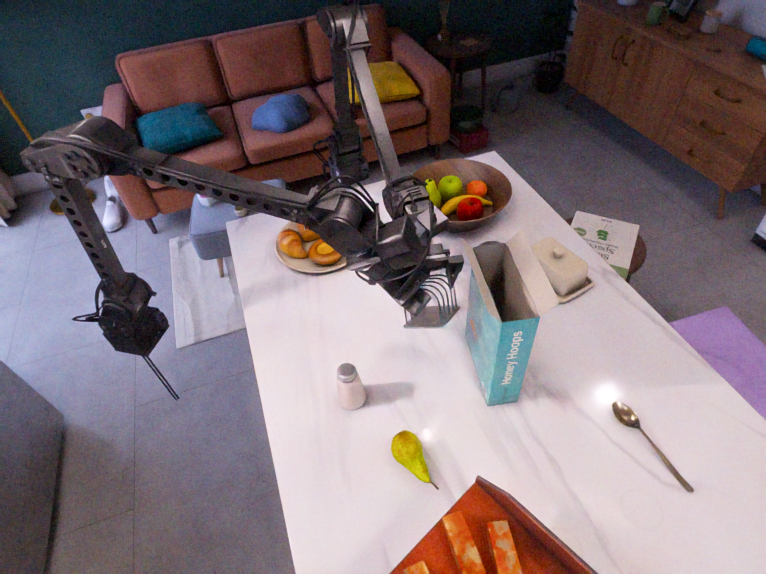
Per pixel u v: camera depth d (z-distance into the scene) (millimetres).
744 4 2527
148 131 2600
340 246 746
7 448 1612
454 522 677
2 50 2723
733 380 1094
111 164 729
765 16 2449
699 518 795
